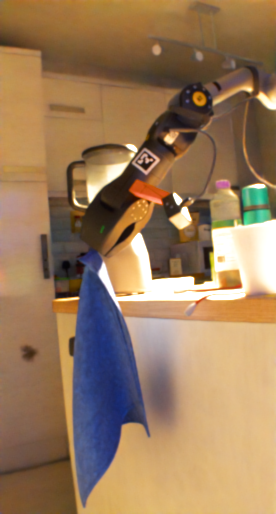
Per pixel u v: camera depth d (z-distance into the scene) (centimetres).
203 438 81.2
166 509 92.7
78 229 315.0
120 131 306.8
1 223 238.2
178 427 87.6
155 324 92.3
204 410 80.7
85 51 310.1
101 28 280.1
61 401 248.5
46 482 221.1
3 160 240.2
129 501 106.1
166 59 333.1
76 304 122.5
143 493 100.3
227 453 75.8
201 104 83.6
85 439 81.1
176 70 354.1
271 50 323.6
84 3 248.9
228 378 75.0
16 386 236.9
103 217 83.3
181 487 87.7
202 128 83.5
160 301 89.7
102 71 339.4
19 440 235.4
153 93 321.9
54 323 249.5
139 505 102.2
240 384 72.6
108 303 86.2
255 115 416.5
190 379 83.7
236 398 73.6
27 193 246.0
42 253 245.2
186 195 330.4
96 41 297.0
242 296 76.0
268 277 75.3
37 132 250.4
